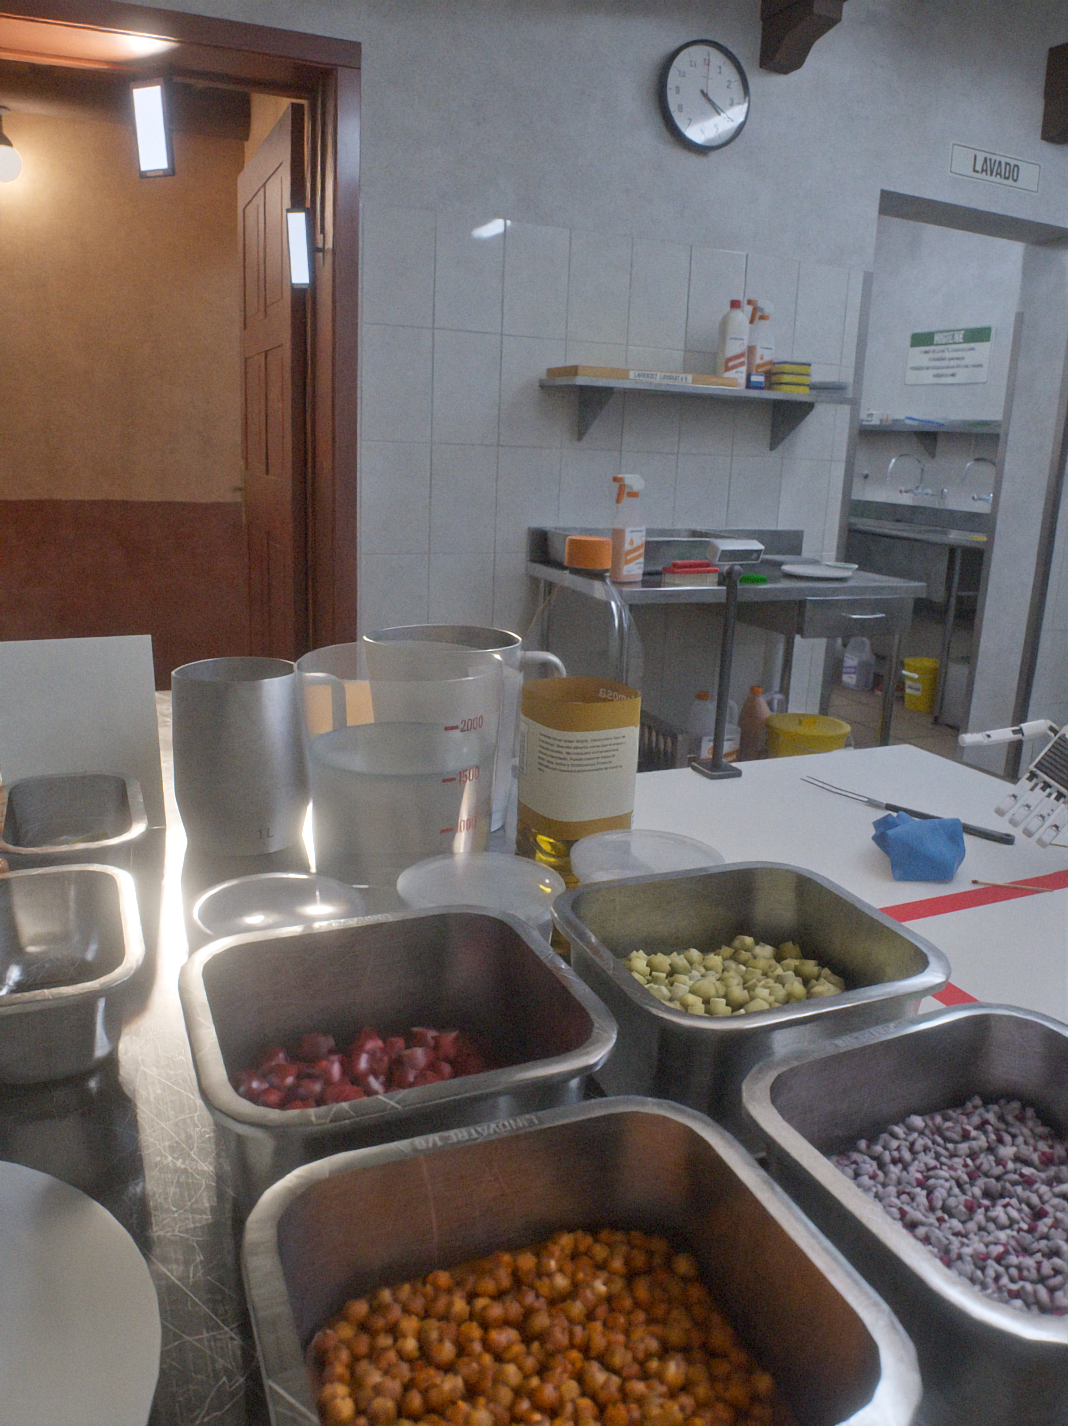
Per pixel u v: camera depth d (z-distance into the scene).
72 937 0.662
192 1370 0.377
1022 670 4.092
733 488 3.309
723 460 3.269
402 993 0.542
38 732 0.866
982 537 4.718
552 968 0.491
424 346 2.802
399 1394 0.315
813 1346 0.313
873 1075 0.441
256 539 3.703
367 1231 0.354
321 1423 0.312
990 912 1.195
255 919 0.745
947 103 3.296
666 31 2.861
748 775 1.672
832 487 3.466
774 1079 0.410
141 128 2.574
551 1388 0.317
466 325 2.835
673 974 0.570
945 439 5.529
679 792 1.575
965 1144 0.438
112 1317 0.376
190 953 0.691
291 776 0.855
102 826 0.846
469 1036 0.547
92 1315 0.377
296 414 3.008
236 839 0.844
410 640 0.971
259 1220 0.323
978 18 3.267
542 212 2.847
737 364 3.058
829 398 3.088
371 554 2.885
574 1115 0.383
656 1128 0.386
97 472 4.619
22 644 0.863
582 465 3.077
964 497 5.437
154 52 2.445
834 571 3.053
